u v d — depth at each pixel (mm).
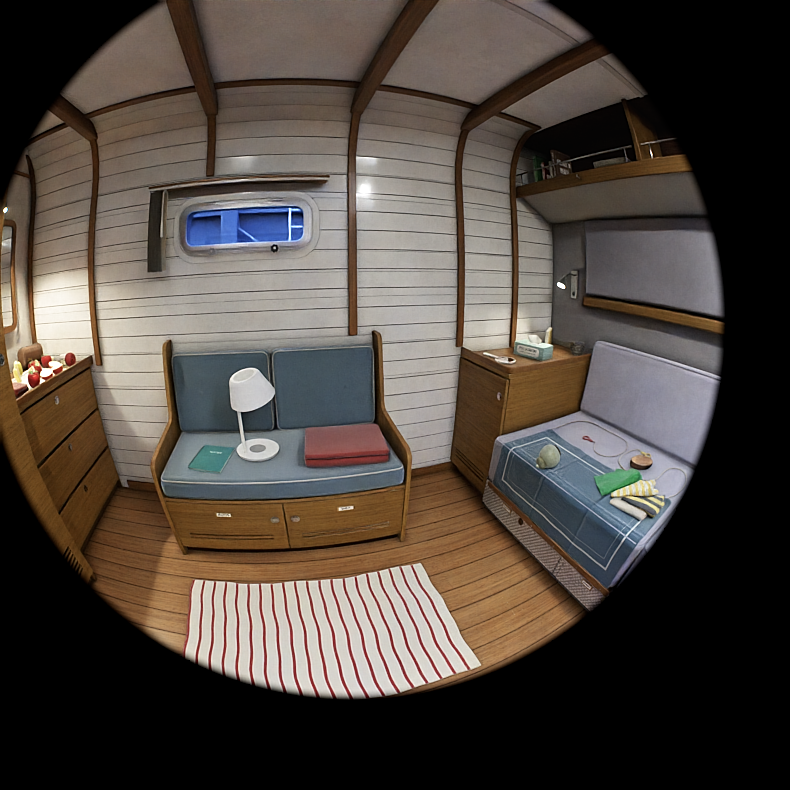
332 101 1361
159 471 1123
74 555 673
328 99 1346
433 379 1868
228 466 1251
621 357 1325
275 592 1015
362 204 1645
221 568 1113
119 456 1526
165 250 1364
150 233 1328
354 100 1334
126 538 1122
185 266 1499
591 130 1271
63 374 1105
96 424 1385
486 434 1593
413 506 1645
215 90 1142
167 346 1462
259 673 570
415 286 1766
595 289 1555
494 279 1868
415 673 593
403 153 1623
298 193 1564
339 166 1583
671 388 962
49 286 1299
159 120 1217
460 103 1344
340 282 1678
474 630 761
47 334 1328
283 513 1214
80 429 1199
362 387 1674
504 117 1416
